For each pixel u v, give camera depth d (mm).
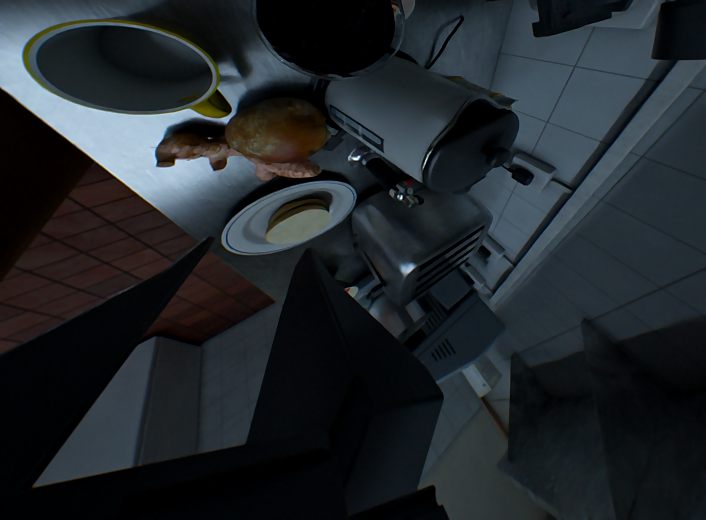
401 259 388
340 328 67
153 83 206
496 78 527
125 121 225
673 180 344
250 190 343
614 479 386
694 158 317
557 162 484
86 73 162
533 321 775
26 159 562
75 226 975
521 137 533
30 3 163
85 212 968
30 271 976
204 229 336
